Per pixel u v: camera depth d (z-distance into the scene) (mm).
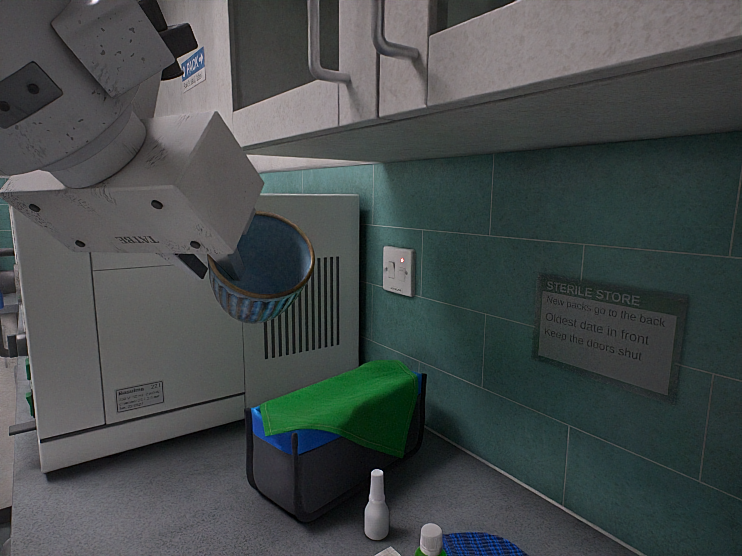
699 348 505
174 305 778
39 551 577
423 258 845
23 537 600
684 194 503
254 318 394
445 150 667
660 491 552
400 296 908
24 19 200
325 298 939
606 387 592
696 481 520
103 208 282
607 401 592
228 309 388
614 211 563
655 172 524
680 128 450
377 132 482
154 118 293
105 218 292
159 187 252
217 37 700
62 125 225
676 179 508
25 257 658
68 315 696
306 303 916
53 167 256
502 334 716
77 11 206
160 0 2106
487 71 310
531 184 651
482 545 583
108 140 257
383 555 564
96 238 317
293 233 407
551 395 657
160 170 260
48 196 285
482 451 772
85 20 206
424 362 869
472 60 319
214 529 612
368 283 992
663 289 528
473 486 705
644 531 571
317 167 1116
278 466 616
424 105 360
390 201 906
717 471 503
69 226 312
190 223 275
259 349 875
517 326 692
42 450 703
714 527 511
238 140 672
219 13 684
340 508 654
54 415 705
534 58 281
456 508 656
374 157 796
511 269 691
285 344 904
